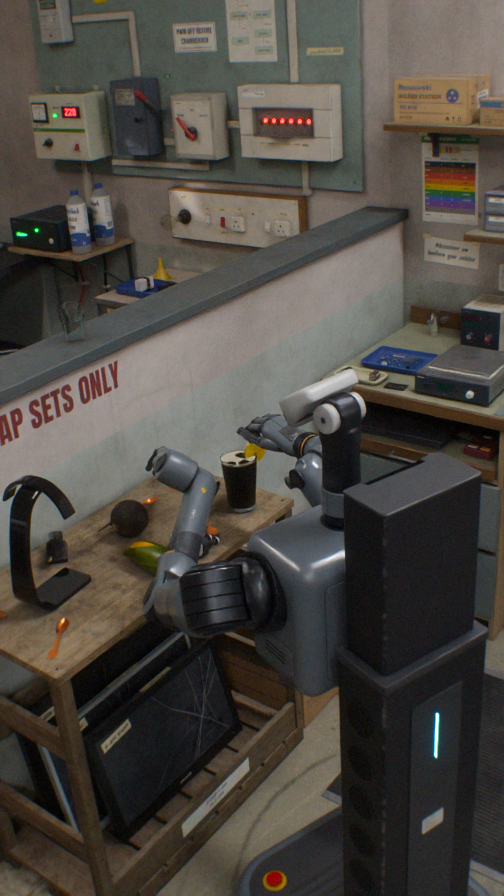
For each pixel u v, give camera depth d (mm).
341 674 1407
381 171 3142
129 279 4085
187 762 2362
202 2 3277
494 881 2104
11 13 3888
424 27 2851
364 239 2986
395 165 3102
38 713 2155
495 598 2807
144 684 2339
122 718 2196
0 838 2202
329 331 2935
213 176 3558
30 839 2231
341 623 1415
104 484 2258
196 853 2239
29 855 2187
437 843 1547
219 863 2208
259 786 2420
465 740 1487
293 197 3357
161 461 1936
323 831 1966
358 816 1499
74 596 1931
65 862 2164
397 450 2793
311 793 2386
